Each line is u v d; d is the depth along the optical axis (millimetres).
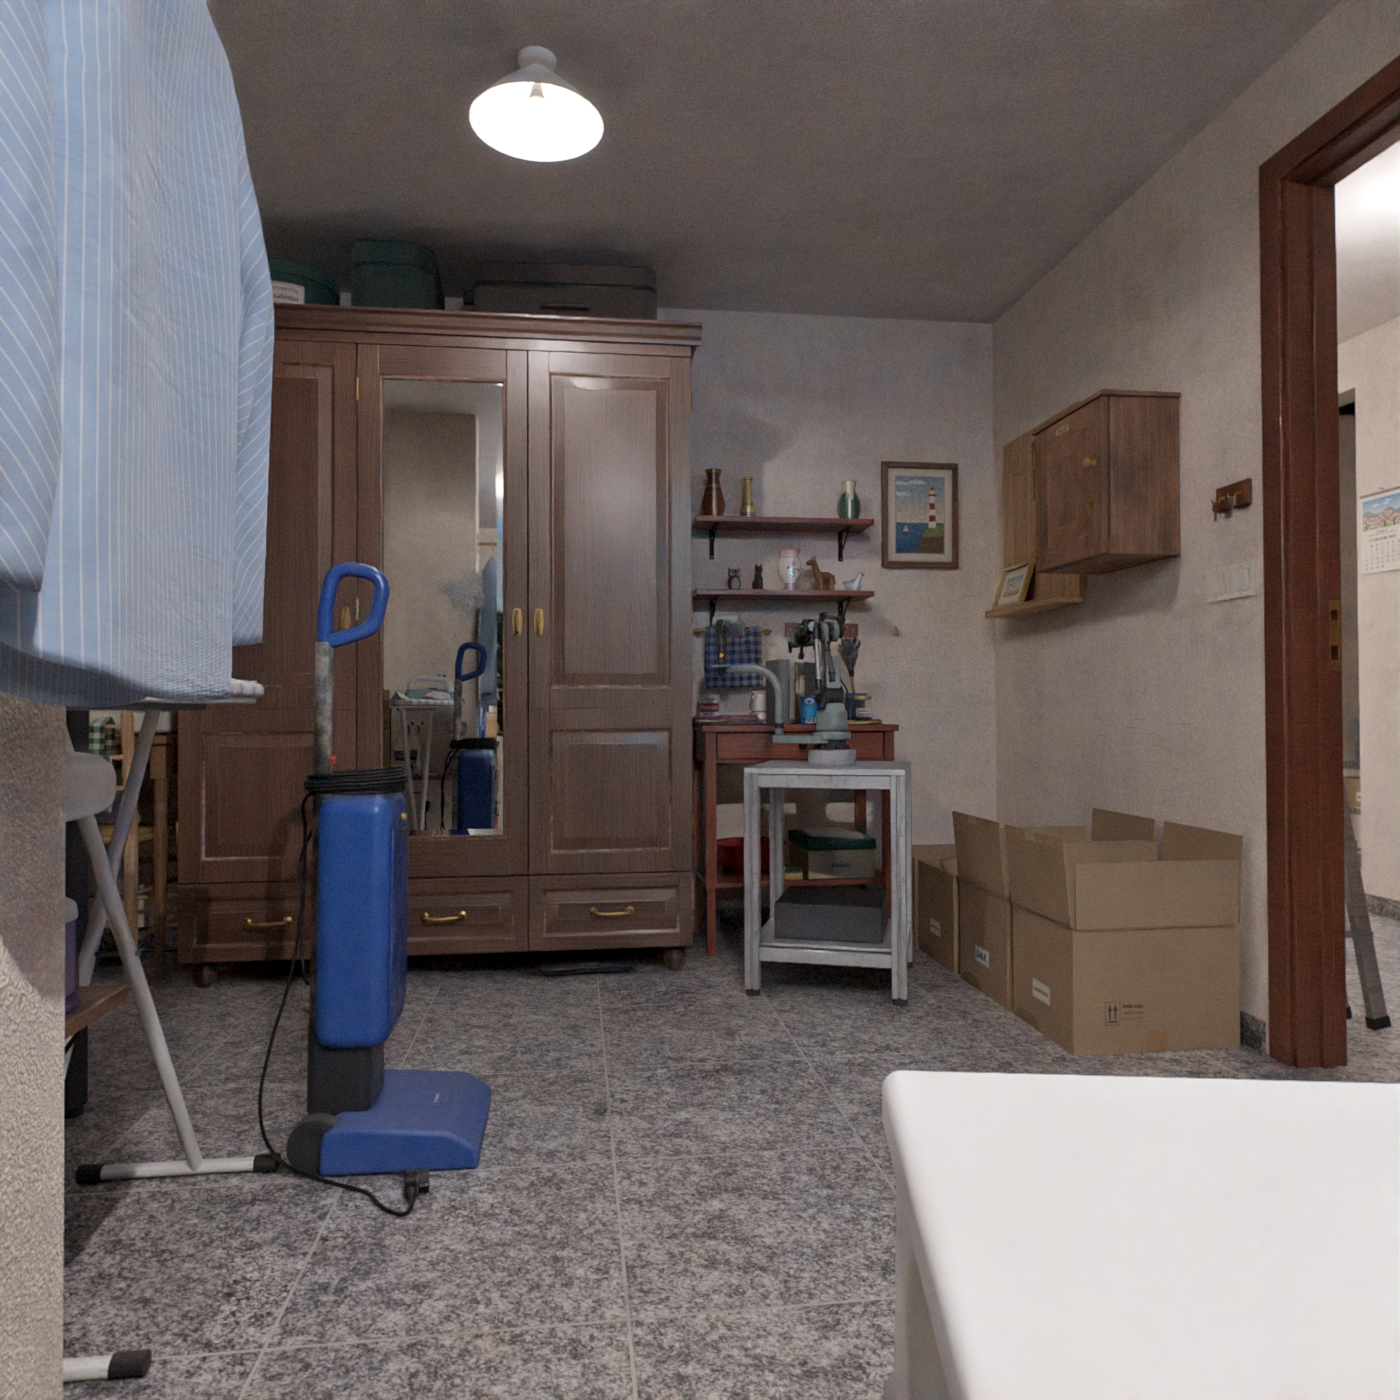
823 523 3527
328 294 3117
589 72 2291
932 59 2250
